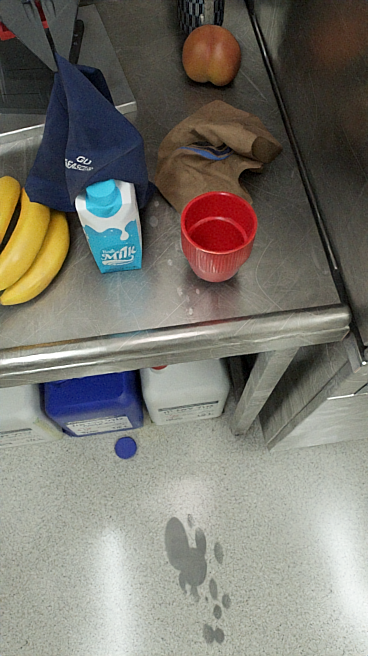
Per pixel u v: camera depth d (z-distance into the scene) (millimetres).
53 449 1343
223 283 577
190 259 516
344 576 1205
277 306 563
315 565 1216
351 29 464
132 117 697
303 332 538
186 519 1264
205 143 630
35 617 1170
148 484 1302
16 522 1262
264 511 1271
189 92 719
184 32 779
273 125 689
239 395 1172
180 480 1306
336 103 521
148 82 728
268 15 716
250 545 1236
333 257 592
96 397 1100
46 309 563
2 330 552
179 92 719
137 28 784
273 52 716
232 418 1266
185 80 730
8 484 1303
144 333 519
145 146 672
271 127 687
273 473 1313
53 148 508
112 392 1105
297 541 1240
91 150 478
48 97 677
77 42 728
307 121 615
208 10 702
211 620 1167
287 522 1259
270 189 639
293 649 1142
